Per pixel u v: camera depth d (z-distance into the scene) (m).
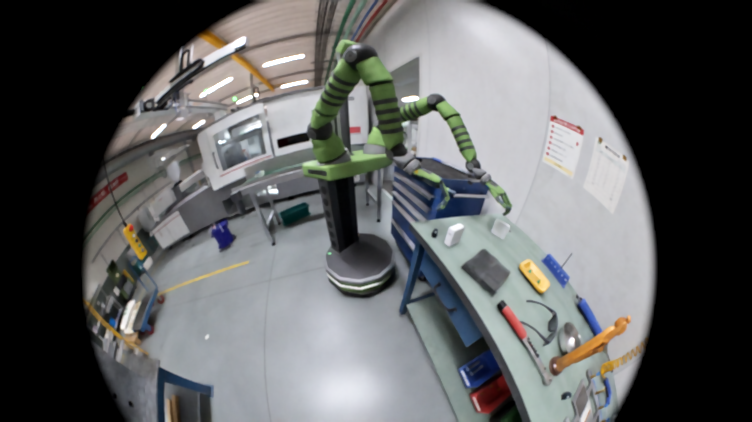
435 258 0.575
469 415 0.573
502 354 0.302
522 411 0.185
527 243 0.622
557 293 0.392
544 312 0.353
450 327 0.991
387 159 0.839
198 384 0.585
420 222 0.710
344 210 1.182
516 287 0.442
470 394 0.654
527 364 0.260
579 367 0.159
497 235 0.645
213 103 1.039
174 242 2.277
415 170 0.480
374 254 1.388
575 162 0.213
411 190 1.131
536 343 0.292
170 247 2.352
